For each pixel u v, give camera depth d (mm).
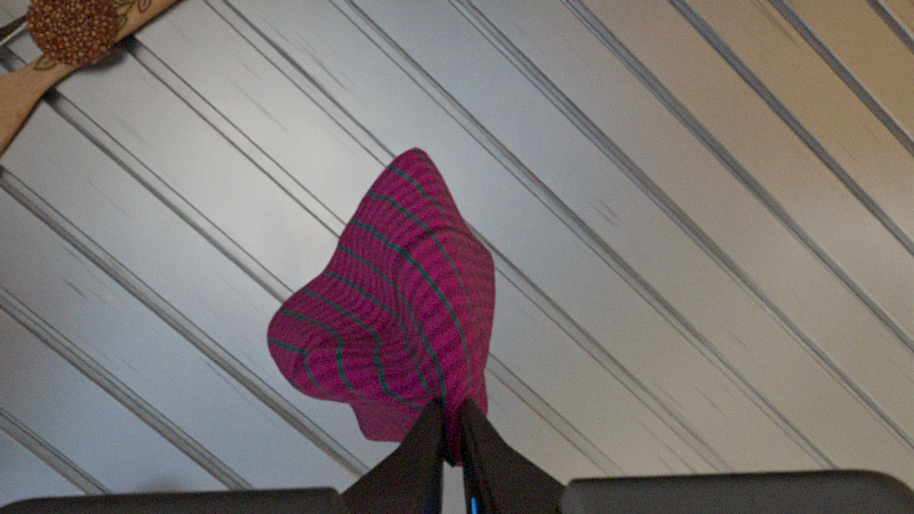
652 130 437
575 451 434
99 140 393
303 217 402
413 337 155
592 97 430
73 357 389
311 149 402
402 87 409
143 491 391
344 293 190
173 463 393
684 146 441
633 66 444
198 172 391
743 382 466
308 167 402
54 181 379
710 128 444
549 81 426
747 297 451
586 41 428
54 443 383
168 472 393
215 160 393
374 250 176
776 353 456
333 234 405
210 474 397
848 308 464
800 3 452
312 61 400
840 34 457
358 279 188
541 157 425
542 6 423
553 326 429
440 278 156
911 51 477
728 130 446
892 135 466
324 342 163
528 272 426
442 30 413
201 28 389
